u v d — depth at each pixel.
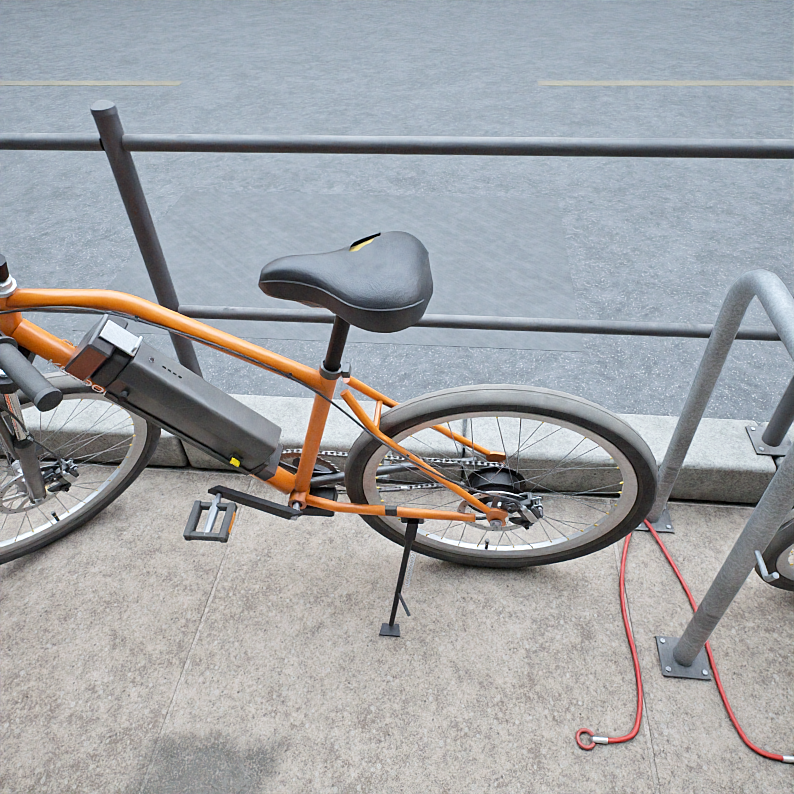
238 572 1.587
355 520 1.693
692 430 1.413
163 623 1.491
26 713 1.349
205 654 1.432
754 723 1.289
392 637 1.448
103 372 1.094
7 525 1.717
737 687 1.342
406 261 0.892
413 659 1.409
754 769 1.228
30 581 1.587
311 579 1.565
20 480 1.363
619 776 1.226
